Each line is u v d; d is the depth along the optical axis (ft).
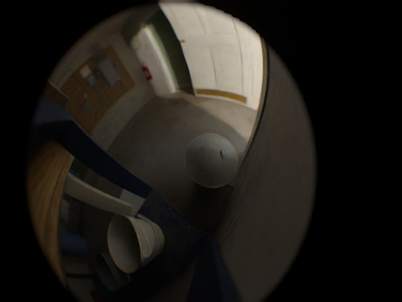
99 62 1.814
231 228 0.750
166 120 4.090
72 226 3.229
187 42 1.520
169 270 1.048
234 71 1.687
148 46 2.523
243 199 0.826
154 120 4.578
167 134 3.554
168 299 0.461
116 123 5.840
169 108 4.621
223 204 1.774
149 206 1.768
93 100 3.410
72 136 0.467
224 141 1.329
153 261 1.211
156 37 1.895
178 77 4.671
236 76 1.820
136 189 1.576
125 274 0.820
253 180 0.705
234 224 0.729
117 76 3.612
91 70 1.857
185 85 5.002
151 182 2.833
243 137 2.185
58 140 0.308
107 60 2.151
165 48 2.713
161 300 0.515
